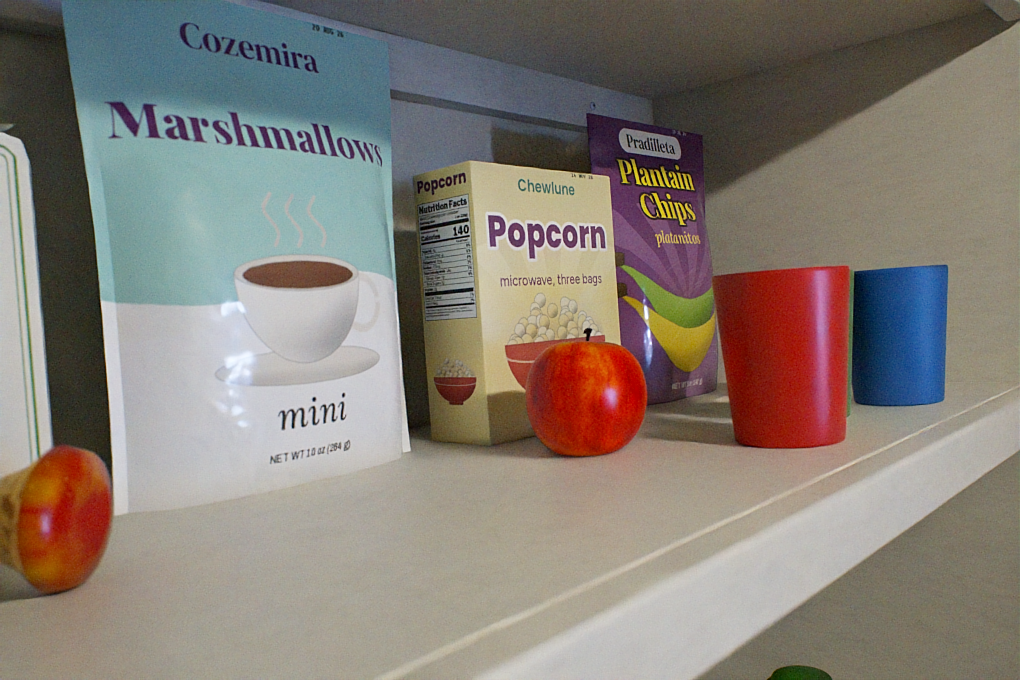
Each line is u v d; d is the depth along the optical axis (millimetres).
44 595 259
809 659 758
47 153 443
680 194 700
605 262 584
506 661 186
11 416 318
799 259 741
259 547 300
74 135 453
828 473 359
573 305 558
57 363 443
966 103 643
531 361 526
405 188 623
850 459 383
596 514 314
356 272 440
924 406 537
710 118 791
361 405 440
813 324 413
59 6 430
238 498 393
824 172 721
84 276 454
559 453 443
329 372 422
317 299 418
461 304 508
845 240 713
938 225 662
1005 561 645
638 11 582
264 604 236
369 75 490
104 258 374
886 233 689
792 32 651
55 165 446
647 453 437
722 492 336
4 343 317
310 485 413
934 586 681
